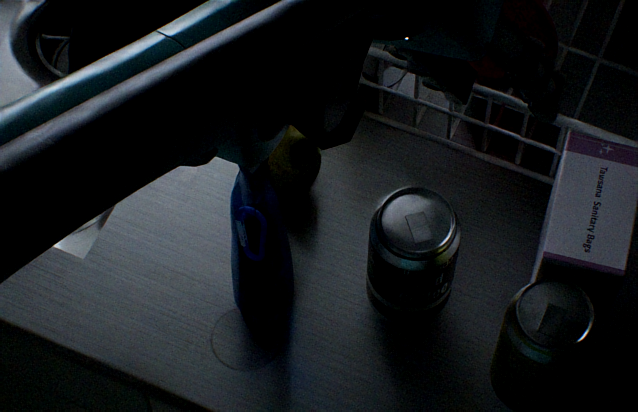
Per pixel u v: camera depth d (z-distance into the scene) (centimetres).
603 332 103.4
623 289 105.3
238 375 101.8
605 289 93.4
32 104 35.4
